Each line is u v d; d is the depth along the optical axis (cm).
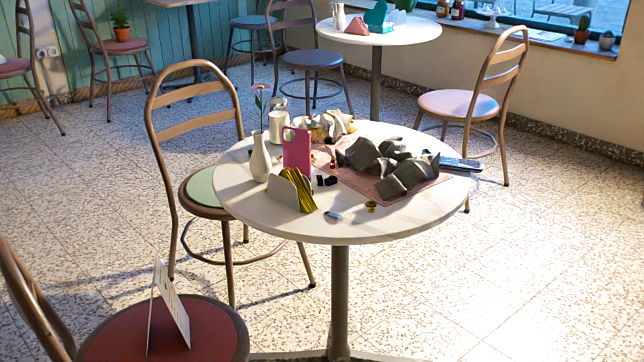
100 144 338.1
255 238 245.9
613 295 209.8
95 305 206.8
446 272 223.1
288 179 123.6
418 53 398.3
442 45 380.0
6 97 373.3
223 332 128.4
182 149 331.1
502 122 272.7
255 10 480.9
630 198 275.0
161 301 138.5
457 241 242.6
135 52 363.4
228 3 460.8
